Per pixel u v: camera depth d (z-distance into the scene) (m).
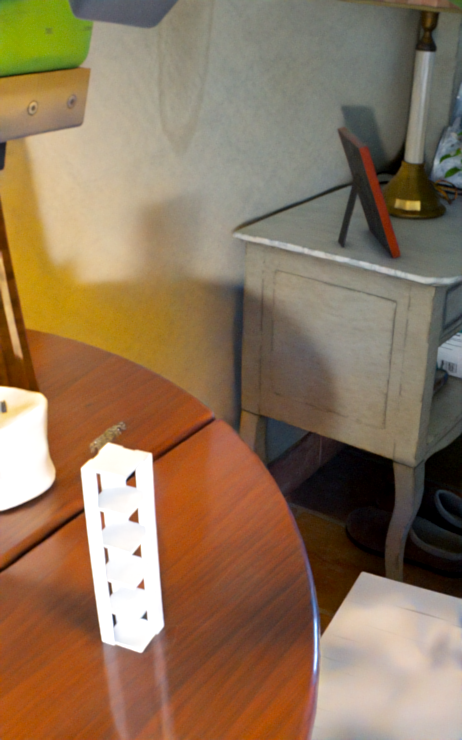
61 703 0.545
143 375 0.899
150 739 0.534
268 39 1.412
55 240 1.168
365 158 1.331
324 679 0.821
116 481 0.558
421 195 1.624
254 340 1.606
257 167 1.535
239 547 0.694
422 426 1.556
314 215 1.595
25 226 1.107
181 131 1.318
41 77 0.241
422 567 1.881
